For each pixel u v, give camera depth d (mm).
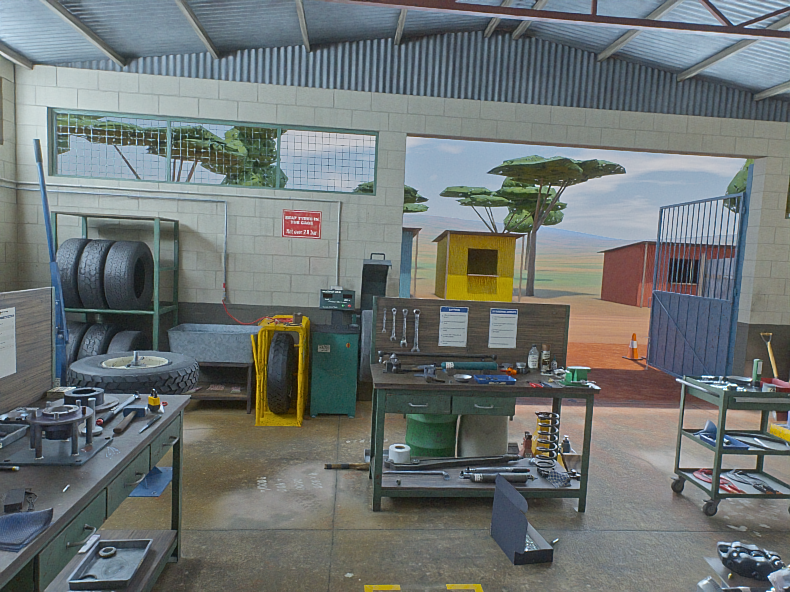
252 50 5789
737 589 1898
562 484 3703
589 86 6148
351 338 5451
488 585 2809
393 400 3485
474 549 3144
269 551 3023
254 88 5735
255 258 5892
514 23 5829
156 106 5663
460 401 3527
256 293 5927
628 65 6175
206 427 5007
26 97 5545
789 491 3846
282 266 5926
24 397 2558
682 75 6124
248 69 5795
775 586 1769
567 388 3556
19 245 5664
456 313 4036
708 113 6305
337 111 5833
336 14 5205
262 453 4442
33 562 1539
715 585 1869
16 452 2005
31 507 1618
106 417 2391
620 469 4475
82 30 4777
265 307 5949
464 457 4013
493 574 2907
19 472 1861
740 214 6658
